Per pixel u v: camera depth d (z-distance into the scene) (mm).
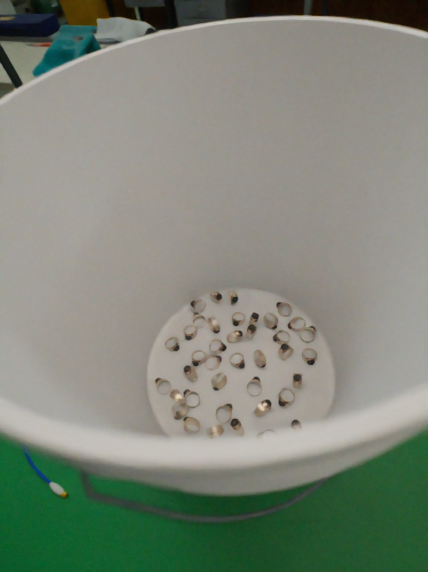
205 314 491
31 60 1719
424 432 367
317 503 341
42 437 74
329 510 336
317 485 200
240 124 293
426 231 207
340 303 368
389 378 199
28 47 1870
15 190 215
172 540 338
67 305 267
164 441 70
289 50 234
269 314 477
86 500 370
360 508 334
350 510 334
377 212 260
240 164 328
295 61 238
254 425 390
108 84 244
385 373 219
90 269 306
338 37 212
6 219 207
